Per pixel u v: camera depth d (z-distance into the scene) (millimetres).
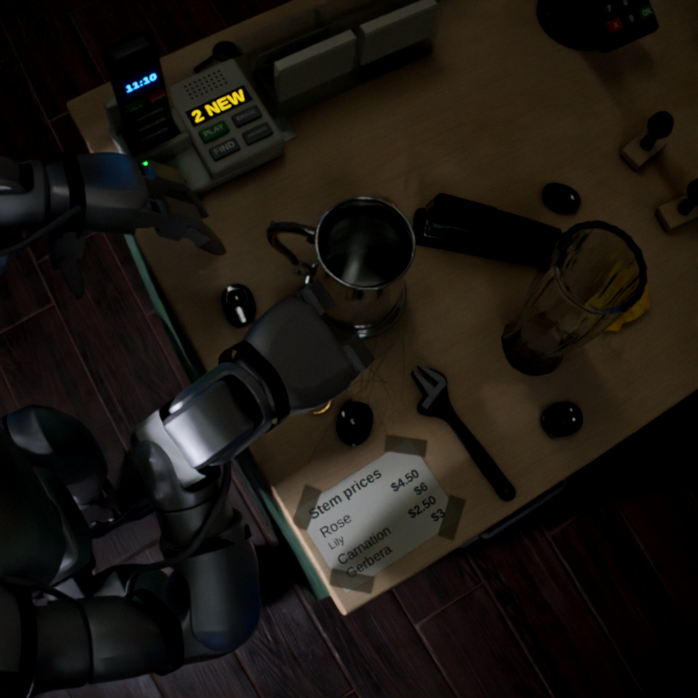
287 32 943
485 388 835
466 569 1683
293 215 873
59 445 1021
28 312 1764
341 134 907
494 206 897
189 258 849
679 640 1671
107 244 1827
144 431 605
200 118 858
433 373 824
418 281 863
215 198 872
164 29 2009
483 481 807
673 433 1807
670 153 939
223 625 636
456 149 914
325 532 779
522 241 851
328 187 886
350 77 931
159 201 714
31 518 659
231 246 857
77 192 660
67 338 1754
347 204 750
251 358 614
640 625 1675
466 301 861
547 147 925
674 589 1703
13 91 1924
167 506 613
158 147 838
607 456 1779
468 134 921
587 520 1734
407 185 895
